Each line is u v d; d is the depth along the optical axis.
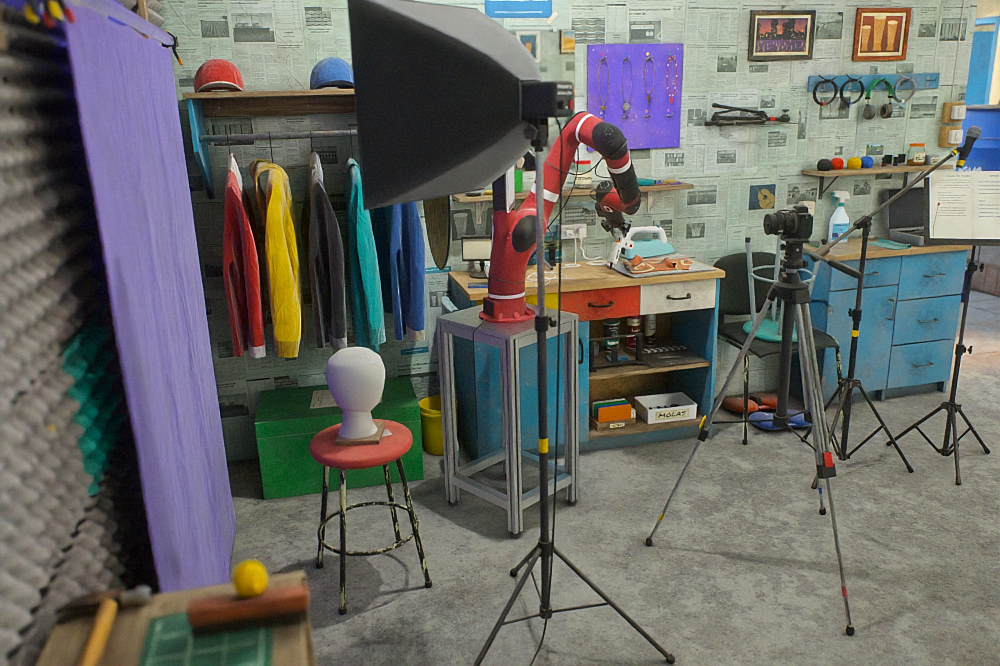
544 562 2.228
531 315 2.858
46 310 1.350
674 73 3.588
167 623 1.178
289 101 3.196
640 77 3.552
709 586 2.562
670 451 3.541
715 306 3.481
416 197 2.082
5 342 1.159
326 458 2.394
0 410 1.143
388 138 1.903
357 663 2.256
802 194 3.943
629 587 2.569
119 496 1.752
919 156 3.912
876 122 3.941
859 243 3.955
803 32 3.706
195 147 2.840
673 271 3.402
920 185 4.109
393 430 2.551
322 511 2.646
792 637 2.311
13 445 1.162
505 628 2.387
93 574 1.485
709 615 2.419
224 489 2.747
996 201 3.058
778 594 2.511
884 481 3.214
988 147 5.997
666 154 3.698
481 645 2.315
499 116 1.862
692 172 3.757
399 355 3.622
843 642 2.284
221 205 3.253
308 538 2.915
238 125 3.188
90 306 1.650
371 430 2.489
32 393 1.284
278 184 2.808
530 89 1.835
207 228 3.262
